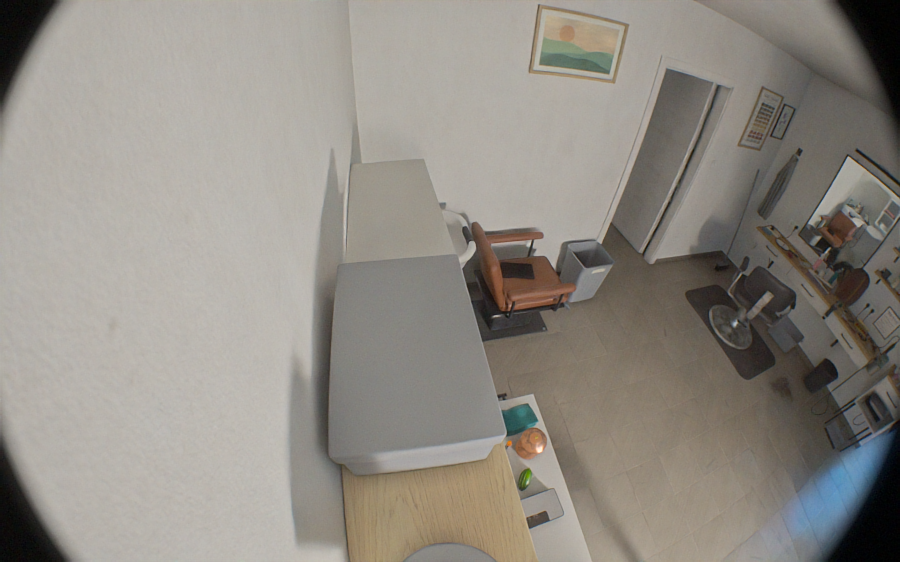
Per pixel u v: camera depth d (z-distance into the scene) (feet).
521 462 3.602
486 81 5.573
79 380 0.207
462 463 1.336
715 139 7.261
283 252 1.010
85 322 0.230
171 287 0.408
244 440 0.553
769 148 7.832
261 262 0.809
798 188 7.493
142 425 0.290
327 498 1.002
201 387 0.449
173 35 0.366
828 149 6.045
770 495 4.914
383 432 1.054
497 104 5.940
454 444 1.039
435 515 1.170
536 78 5.662
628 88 6.021
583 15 4.774
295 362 0.990
